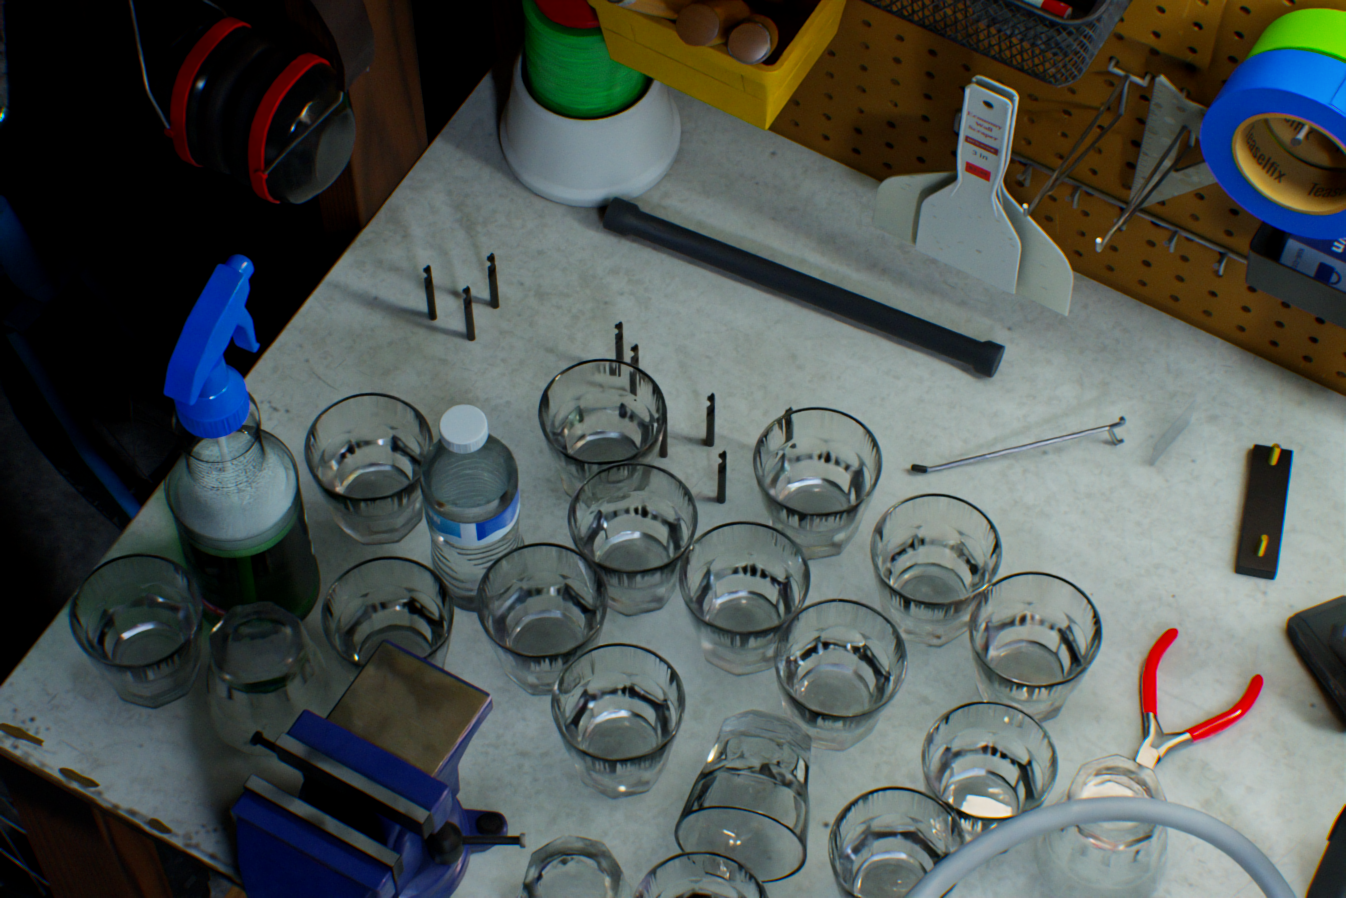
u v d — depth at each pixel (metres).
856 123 2.315
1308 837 2.090
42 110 3.464
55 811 2.206
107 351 2.884
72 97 3.464
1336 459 2.235
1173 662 2.156
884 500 2.221
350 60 2.018
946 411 2.257
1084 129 2.176
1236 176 1.975
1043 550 2.200
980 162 2.125
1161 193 2.142
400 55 2.256
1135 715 2.136
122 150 3.293
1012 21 1.910
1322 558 2.195
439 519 2.076
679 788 2.111
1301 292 2.062
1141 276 2.277
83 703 2.145
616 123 2.285
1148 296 2.292
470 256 2.327
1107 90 2.129
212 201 3.401
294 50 2.119
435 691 2.006
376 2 2.179
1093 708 2.138
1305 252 2.078
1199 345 2.284
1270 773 2.113
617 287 2.313
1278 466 2.219
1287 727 2.130
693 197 2.352
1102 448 2.241
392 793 1.961
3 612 2.456
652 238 2.316
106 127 3.266
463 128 2.386
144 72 2.097
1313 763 2.117
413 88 2.303
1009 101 2.059
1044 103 2.177
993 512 2.215
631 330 2.294
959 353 2.261
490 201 2.352
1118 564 2.194
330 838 1.951
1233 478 2.228
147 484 3.014
